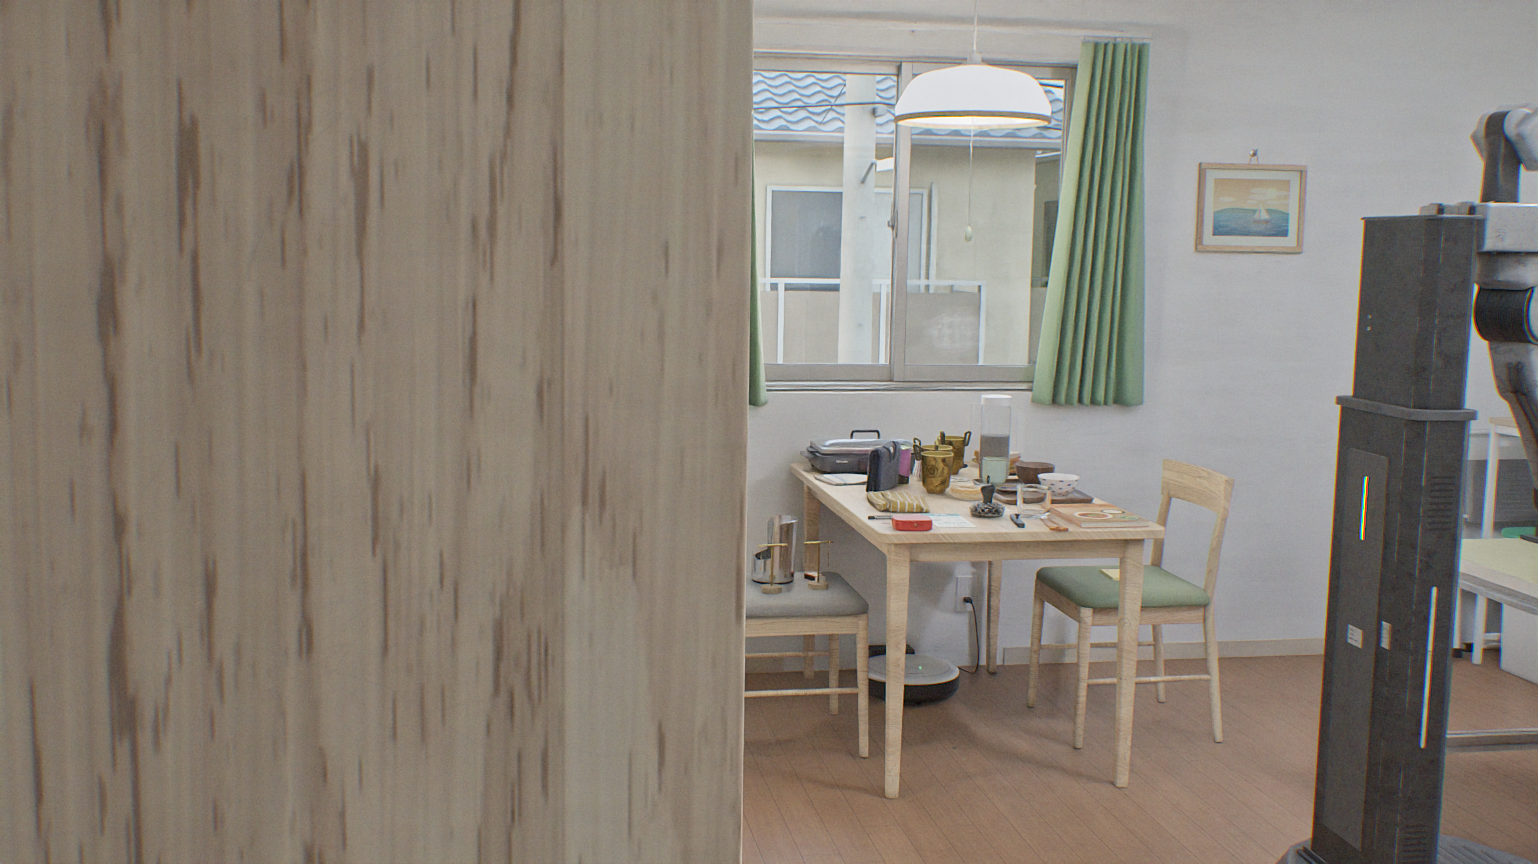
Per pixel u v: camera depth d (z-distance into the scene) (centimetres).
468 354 17.0
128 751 17.0
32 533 16.5
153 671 16.9
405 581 17.3
